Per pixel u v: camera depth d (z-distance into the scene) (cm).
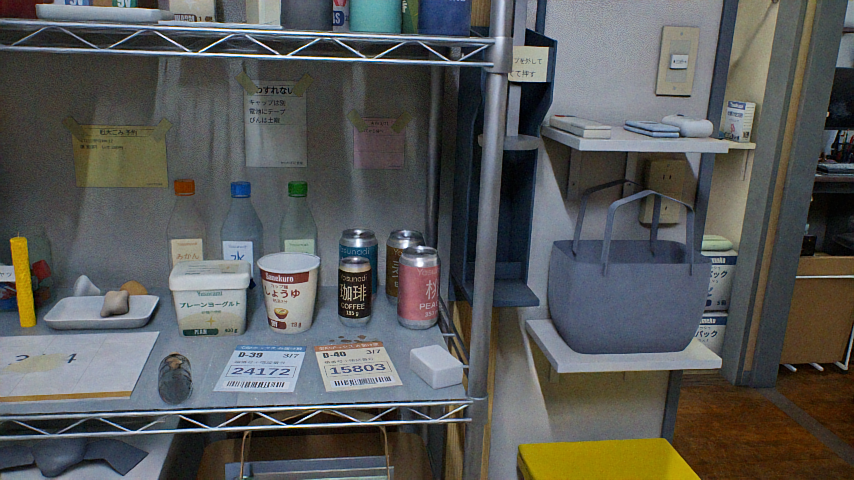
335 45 118.5
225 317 102.9
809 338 282.6
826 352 286.3
